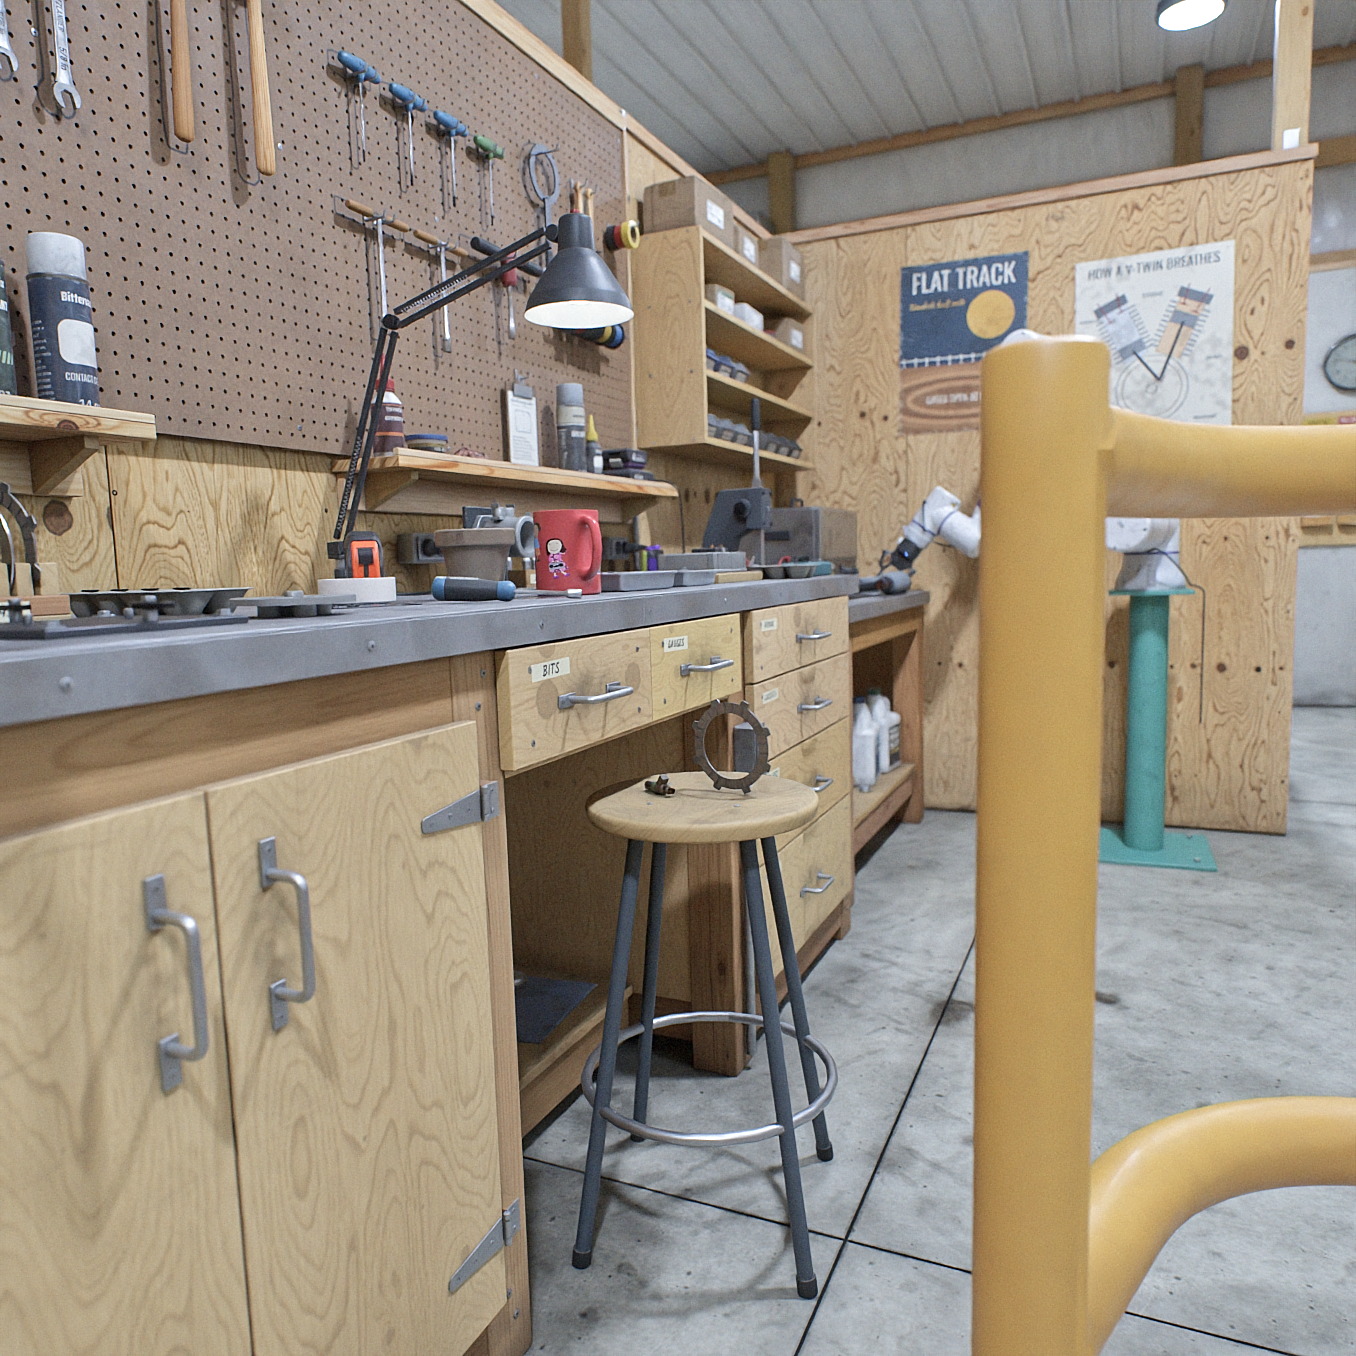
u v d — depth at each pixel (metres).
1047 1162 0.685
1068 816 0.656
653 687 1.457
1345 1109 0.975
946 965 2.340
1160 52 5.595
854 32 5.319
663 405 2.757
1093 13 5.203
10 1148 0.633
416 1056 0.991
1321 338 5.663
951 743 3.697
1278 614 3.219
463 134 1.983
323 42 1.680
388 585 1.304
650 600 1.444
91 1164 0.682
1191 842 3.212
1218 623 3.293
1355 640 5.761
